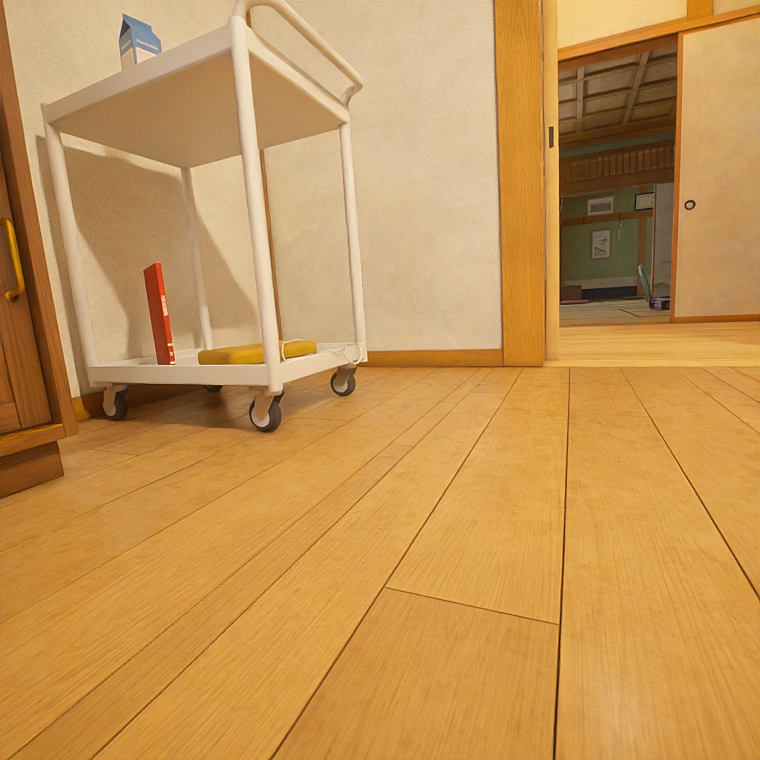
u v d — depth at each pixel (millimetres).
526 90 1394
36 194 1061
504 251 1517
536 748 244
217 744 259
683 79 2647
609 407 953
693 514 485
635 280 10247
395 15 1522
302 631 349
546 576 397
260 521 540
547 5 1453
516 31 1373
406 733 259
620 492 551
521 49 1377
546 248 1602
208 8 1557
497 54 1407
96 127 1031
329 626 353
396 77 1562
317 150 1739
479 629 339
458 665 306
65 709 287
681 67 2639
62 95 1110
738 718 250
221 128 1097
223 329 1657
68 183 1131
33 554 491
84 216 1172
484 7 1406
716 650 300
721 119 2611
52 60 1084
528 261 1491
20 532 546
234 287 1709
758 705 257
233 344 1708
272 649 332
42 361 706
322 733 262
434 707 275
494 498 561
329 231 1785
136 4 1294
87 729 272
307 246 1840
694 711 258
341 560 446
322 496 601
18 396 676
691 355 1574
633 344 1985
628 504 519
